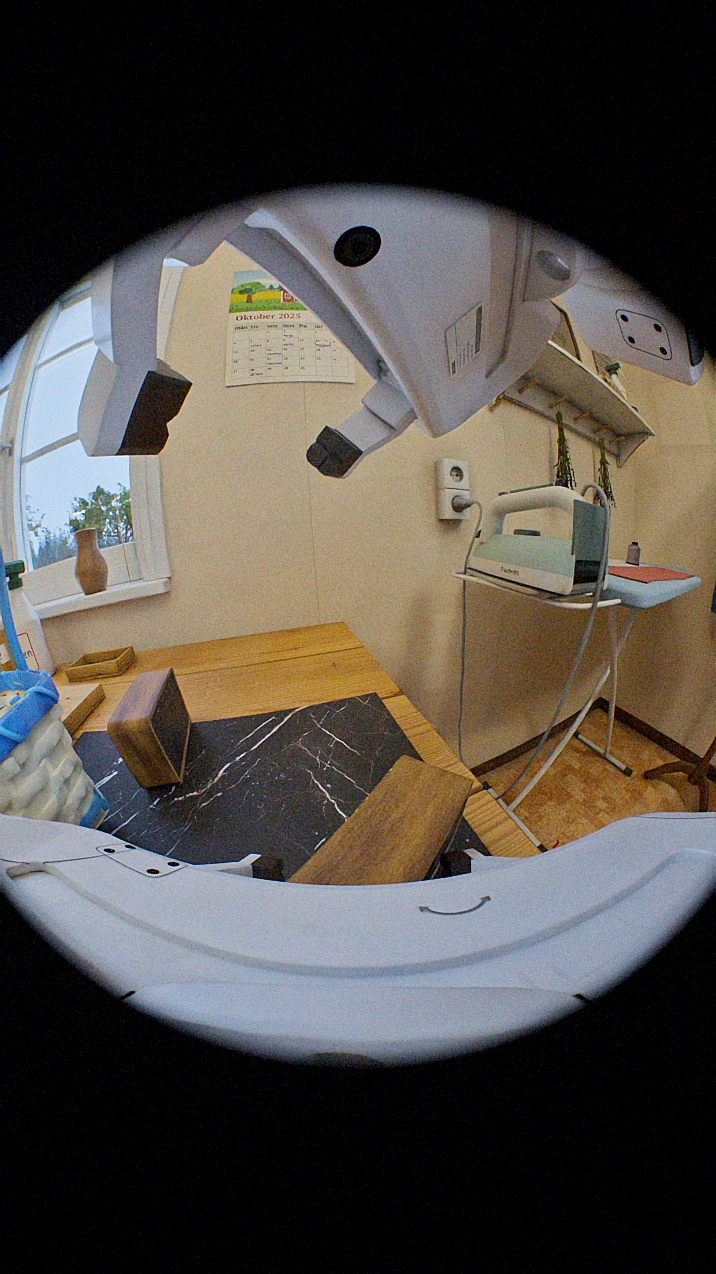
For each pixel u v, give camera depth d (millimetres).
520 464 616
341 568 570
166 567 454
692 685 666
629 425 565
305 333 377
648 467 719
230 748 226
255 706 296
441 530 609
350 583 585
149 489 397
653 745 824
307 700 307
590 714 1179
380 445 107
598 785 760
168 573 458
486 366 81
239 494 465
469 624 715
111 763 185
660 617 834
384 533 573
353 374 438
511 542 358
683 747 666
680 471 568
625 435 648
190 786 178
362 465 514
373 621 628
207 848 129
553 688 967
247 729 254
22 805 54
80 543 357
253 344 359
